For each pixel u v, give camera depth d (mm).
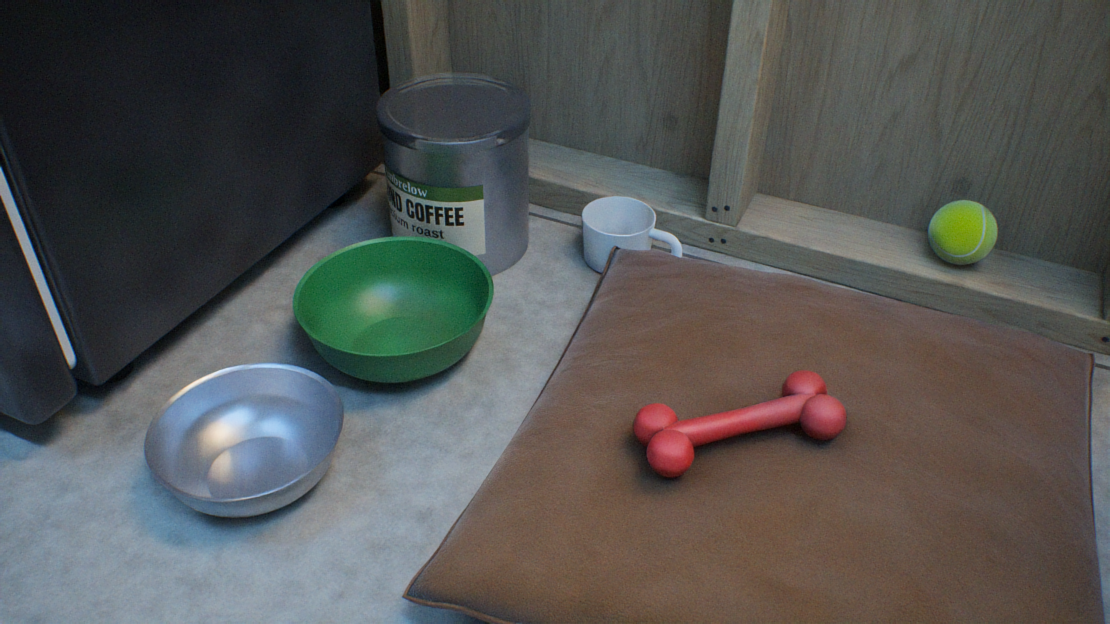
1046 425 724
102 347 803
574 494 656
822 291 846
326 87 988
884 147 997
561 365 793
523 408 854
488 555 636
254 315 955
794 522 624
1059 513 651
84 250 757
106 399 855
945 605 583
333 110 1010
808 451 666
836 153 1023
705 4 994
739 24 900
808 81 992
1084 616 595
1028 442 699
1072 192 939
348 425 834
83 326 778
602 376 751
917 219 1026
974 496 644
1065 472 687
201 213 868
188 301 885
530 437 708
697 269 868
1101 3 838
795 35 971
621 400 721
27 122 679
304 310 875
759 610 592
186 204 847
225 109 860
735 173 991
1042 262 985
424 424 836
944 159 976
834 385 730
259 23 869
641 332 791
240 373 809
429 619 680
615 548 626
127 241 796
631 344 781
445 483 782
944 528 617
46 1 666
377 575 709
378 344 917
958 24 898
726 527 626
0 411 774
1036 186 951
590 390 740
